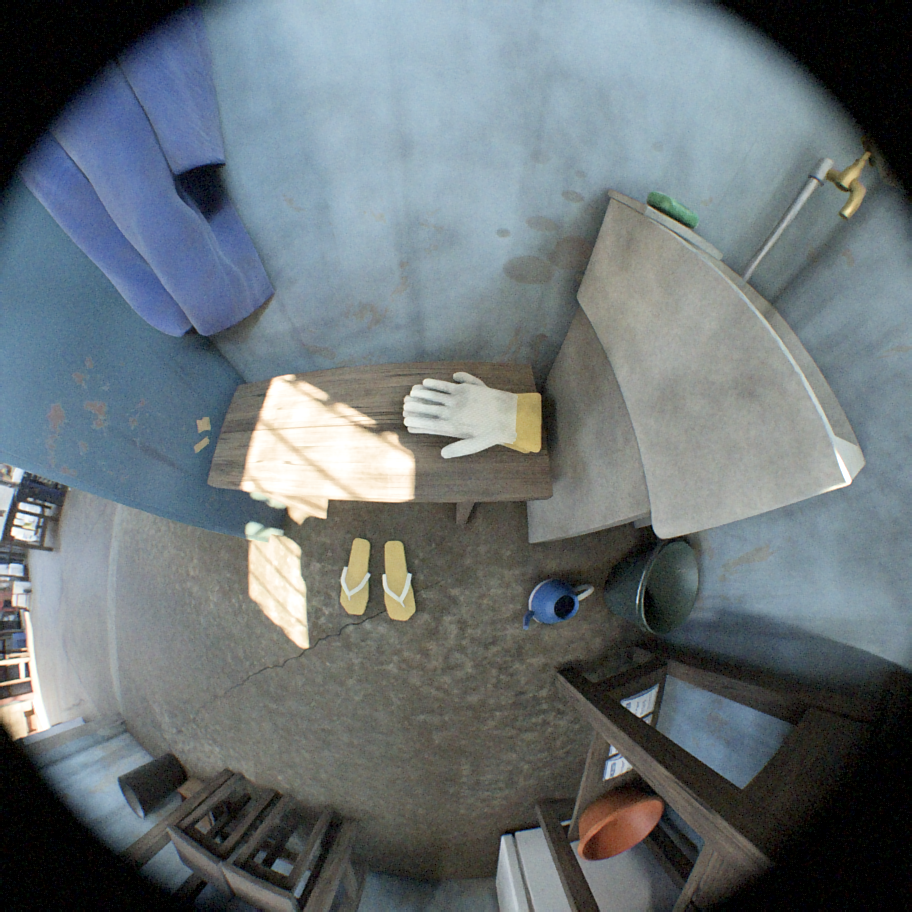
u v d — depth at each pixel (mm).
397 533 802
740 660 205
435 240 306
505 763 422
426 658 638
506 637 669
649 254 164
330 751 411
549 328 482
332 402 472
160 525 717
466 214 260
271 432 447
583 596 575
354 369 503
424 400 449
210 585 653
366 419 456
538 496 406
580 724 482
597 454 399
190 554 691
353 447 435
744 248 134
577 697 422
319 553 763
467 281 387
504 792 338
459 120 112
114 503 704
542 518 676
